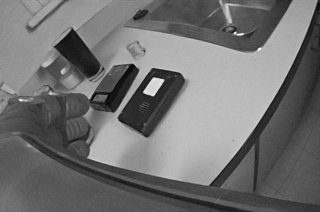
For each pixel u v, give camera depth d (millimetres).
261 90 241
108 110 374
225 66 301
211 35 361
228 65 299
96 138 361
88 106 92
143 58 438
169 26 465
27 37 522
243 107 244
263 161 548
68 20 577
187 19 658
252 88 251
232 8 660
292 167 829
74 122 106
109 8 618
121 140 325
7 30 469
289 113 524
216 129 248
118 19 658
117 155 310
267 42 280
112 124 360
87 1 579
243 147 219
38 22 478
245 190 586
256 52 282
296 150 862
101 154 330
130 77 395
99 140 353
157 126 304
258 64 267
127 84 391
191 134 264
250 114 232
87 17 609
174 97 304
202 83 306
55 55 459
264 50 274
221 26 624
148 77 333
